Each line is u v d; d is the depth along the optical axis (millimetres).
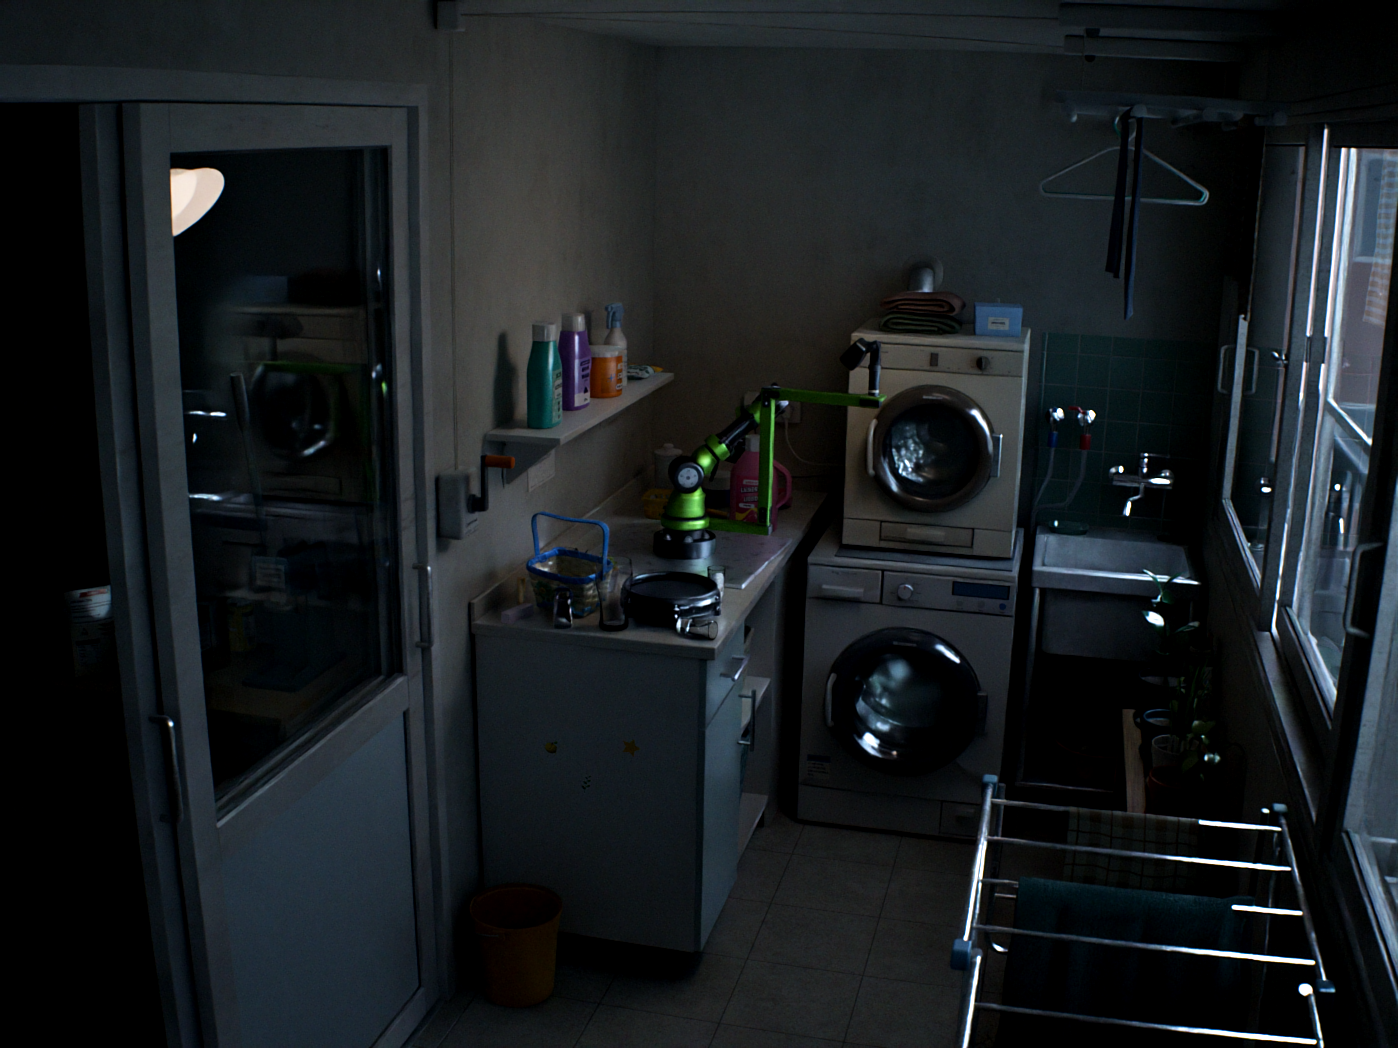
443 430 3229
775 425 4765
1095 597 4175
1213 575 4014
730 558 3979
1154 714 3520
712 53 4507
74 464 3434
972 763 4273
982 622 4158
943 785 4313
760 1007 3500
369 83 2716
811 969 3669
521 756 3528
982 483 4102
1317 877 2167
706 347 4755
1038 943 2136
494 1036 3353
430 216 3060
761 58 4475
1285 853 2230
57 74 1847
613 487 4506
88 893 3244
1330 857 2176
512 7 3150
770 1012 3479
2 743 3238
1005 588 4111
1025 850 4307
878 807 4384
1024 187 4383
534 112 3583
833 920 3908
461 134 3172
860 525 4264
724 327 4724
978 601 4141
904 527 4228
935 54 4345
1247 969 2096
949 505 4135
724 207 4624
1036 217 4397
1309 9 2514
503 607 3574
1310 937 1971
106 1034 3270
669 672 3375
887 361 4117
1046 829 4441
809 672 4325
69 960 3317
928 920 3911
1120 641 4195
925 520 4211
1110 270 3086
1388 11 2063
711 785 3505
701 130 4578
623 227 4377
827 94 4455
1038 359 4505
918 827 4369
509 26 3372
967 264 4485
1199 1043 2100
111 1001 3387
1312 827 2288
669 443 4869
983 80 4331
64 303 3328
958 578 4140
